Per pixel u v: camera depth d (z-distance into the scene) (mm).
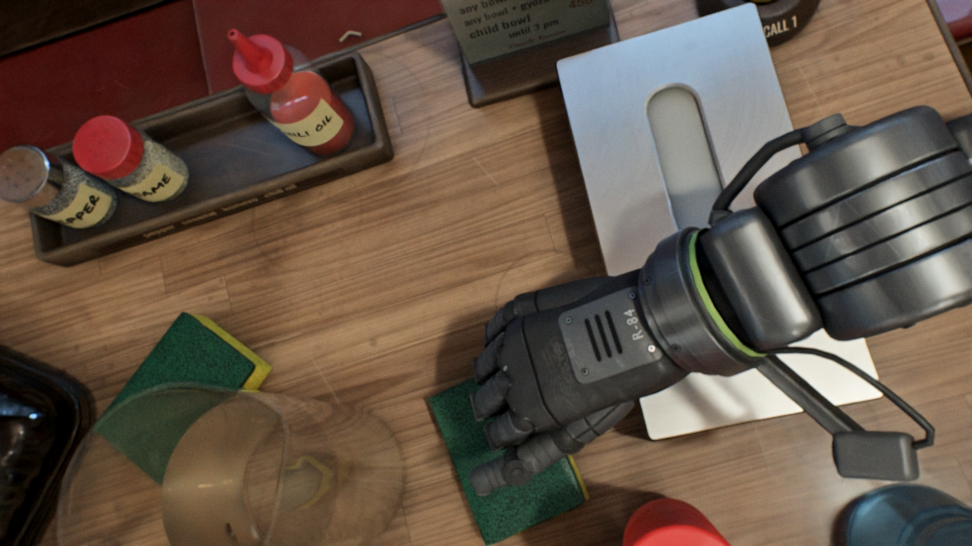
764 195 302
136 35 1000
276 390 583
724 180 484
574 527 524
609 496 524
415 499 547
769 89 491
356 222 599
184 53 982
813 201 284
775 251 300
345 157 579
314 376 580
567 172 576
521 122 591
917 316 272
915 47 548
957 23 817
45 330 628
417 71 616
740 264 303
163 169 587
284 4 911
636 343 341
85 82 999
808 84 556
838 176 278
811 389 330
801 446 509
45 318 630
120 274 627
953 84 539
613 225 491
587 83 514
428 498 546
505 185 583
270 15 912
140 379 568
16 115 1006
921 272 269
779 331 298
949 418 498
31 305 635
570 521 525
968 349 504
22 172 563
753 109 490
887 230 273
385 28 881
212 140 630
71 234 635
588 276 557
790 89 558
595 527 522
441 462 549
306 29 899
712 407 458
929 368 505
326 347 582
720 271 308
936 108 537
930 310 270
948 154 279
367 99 585
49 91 1005
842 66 555
